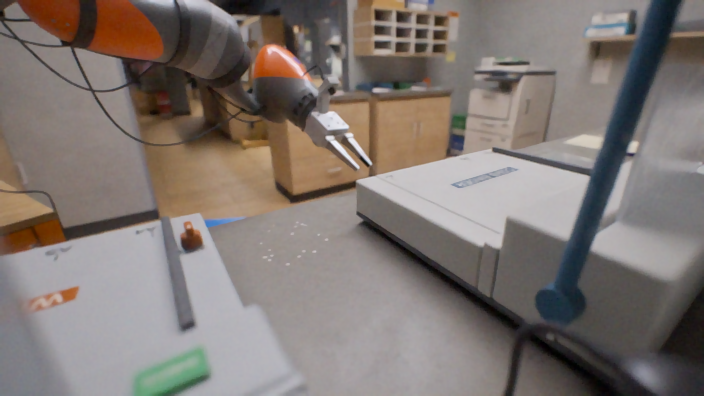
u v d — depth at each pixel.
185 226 0.338
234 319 0.185
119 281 0.292
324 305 0.375
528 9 3.608
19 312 0.077
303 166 2.865
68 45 0.487
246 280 0.418
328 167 3.018
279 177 3.130
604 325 0.260
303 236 0.524
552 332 0.166
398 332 0.337
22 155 2.103
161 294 0.275
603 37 2.898
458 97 4.337
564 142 1.143
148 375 0.147
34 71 2.025
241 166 4.034
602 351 0.148
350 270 0.438
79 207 2.350
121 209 2.502
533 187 0.513
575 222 0.243
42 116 2.104
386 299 0.385
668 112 0.282
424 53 3.473
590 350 0.152
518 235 0.309
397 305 0.375
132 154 2.441
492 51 4.066
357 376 0.290
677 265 0.234
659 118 0.273
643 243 0.263
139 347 0.224
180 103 7.873
